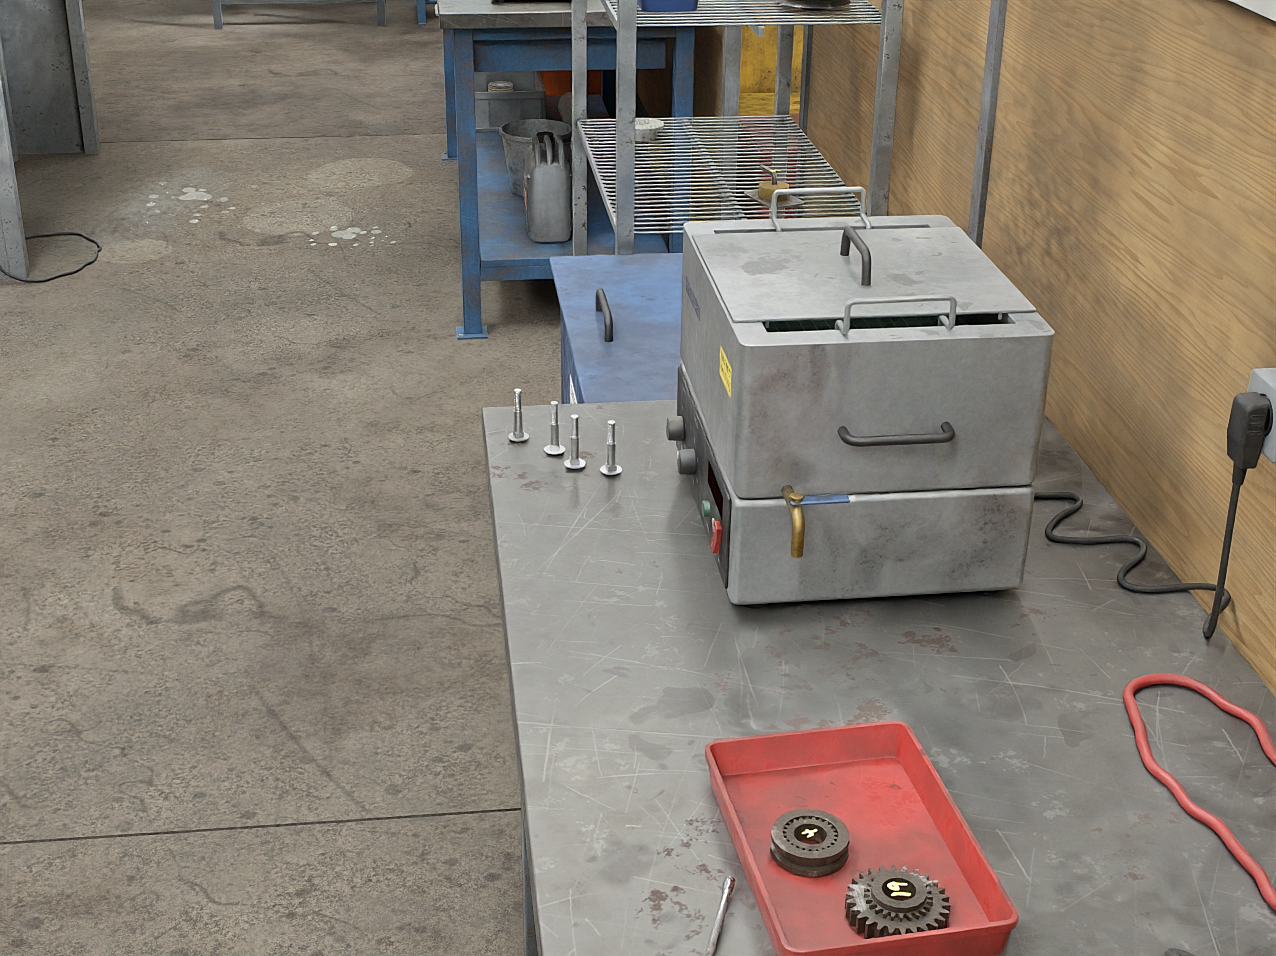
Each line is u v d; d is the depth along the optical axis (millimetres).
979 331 1565
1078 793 1412
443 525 3707
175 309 4859
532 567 1742
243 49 7874
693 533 1812
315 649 3251
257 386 4372
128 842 2726
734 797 1398
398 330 4732
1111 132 1948
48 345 4605
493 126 5775
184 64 7592
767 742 1422
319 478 3904
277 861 2690
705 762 1445
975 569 1667
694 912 1275
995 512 1641
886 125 2713
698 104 4832
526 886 2334
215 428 4140
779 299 1622
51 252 5291
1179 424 1806
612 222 2862
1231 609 1705
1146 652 1610
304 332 4711
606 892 1294
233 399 4297
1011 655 1603
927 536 1643
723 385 1630
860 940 1199
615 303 2507
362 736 2998
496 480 1919
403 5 8835
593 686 1548
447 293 5000
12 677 3149
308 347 4613
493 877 2663
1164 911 1281
